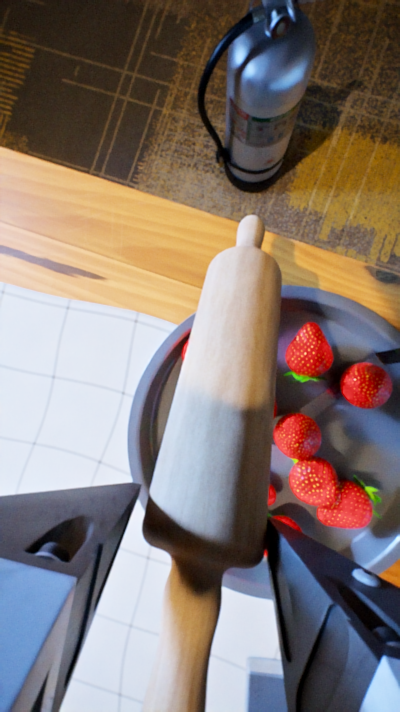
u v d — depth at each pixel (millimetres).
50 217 270
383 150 954
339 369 250
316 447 219
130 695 267
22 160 272
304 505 252
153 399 256
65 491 82
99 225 267
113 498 86
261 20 540
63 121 1032
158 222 263
